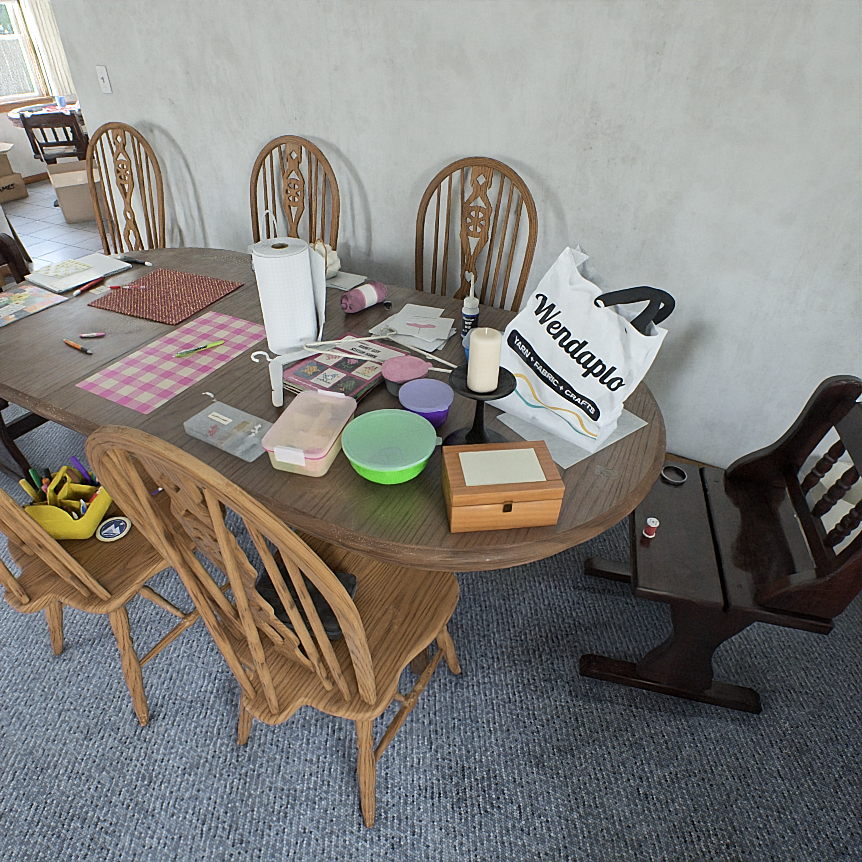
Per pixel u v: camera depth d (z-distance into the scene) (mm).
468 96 1861
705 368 2005
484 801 1305
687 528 1387
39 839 1207
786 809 1287
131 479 702
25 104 5658
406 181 2134
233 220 2638
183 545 867
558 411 1189
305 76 2079
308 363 1413
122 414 1268
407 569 1312
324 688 1071
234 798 1297
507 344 1218
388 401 1328
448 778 1345
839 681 1550
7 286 3687
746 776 1349
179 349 1511
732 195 1672
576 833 1252
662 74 1583
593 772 1359
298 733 1424
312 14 1937
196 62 2254
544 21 1642
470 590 1796
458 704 1496
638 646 1642
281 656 1122
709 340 1944
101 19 2342
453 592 1257
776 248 1694
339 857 1207
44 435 2393
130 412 1275
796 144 1529
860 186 1512
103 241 2749
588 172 1824
